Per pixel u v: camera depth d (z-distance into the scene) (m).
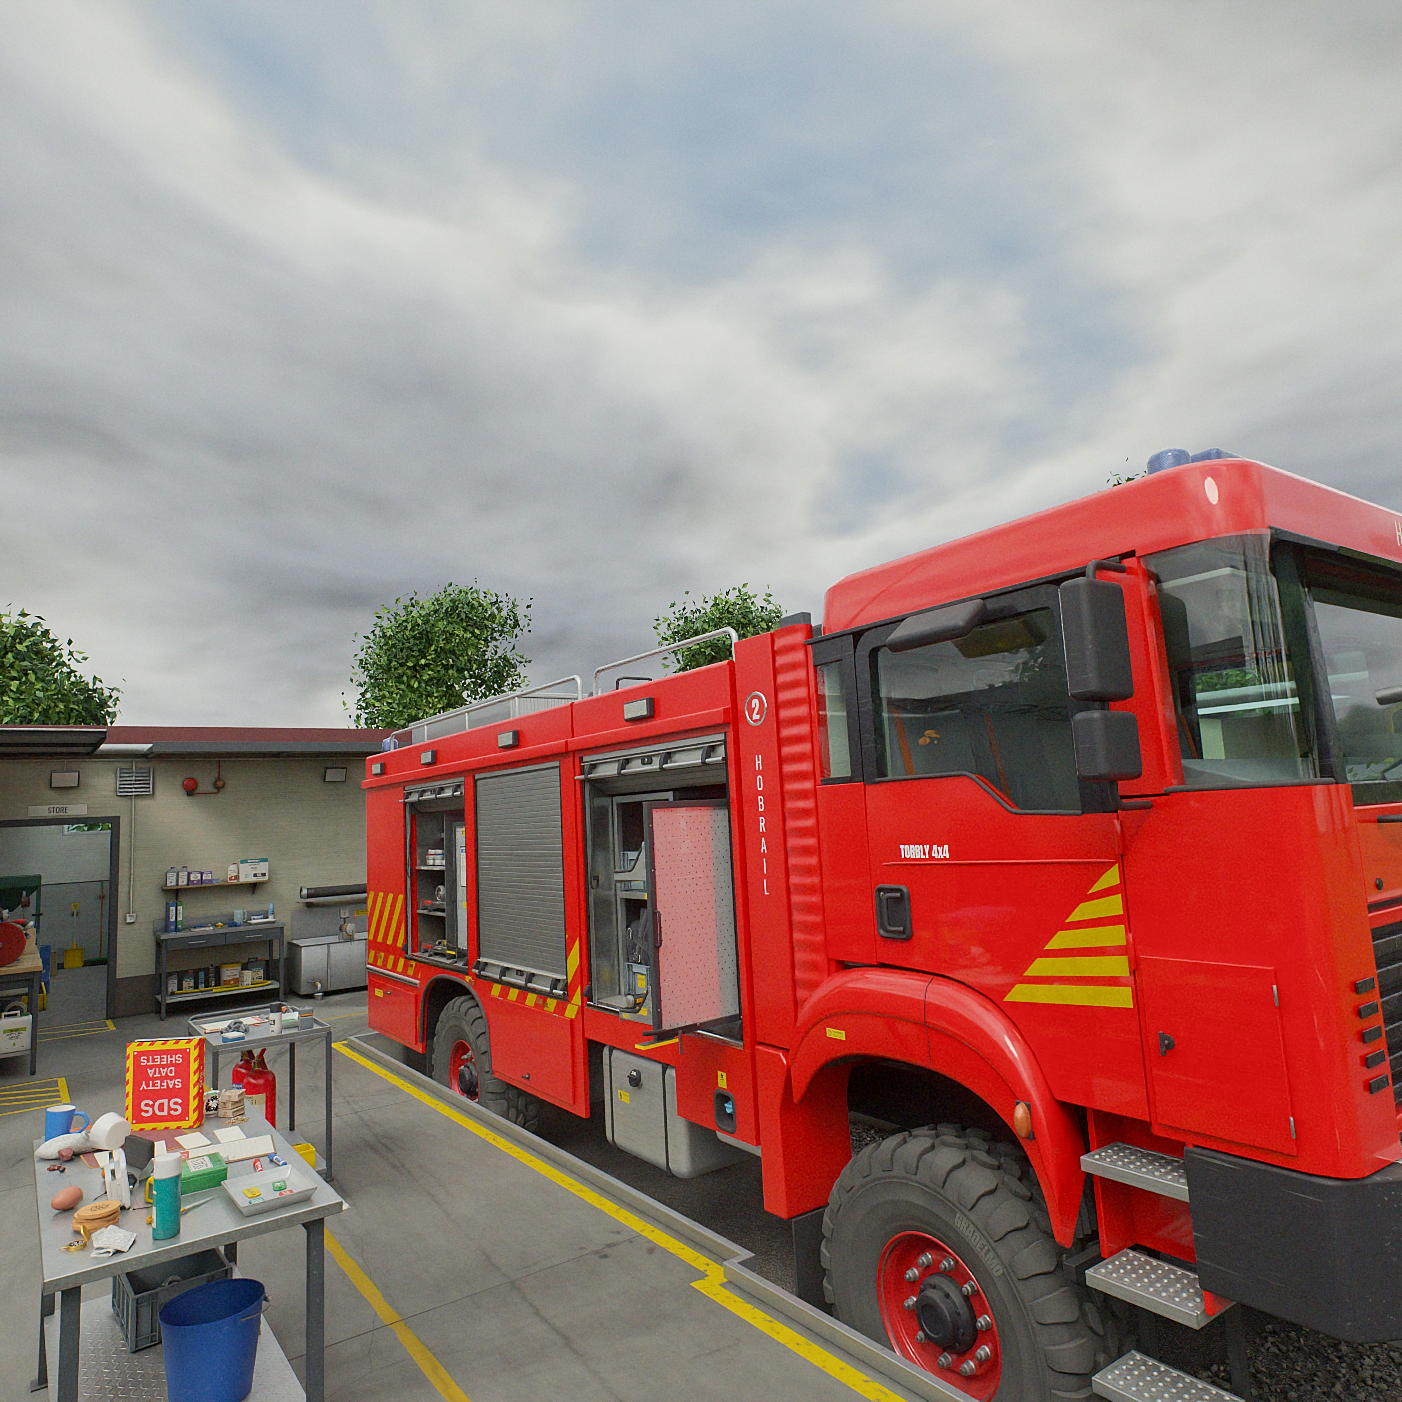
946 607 3.206
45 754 9.891
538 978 5.760
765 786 4.077
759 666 4.134
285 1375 2.881
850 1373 3.112
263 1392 2.800
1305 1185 2.359
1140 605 2.746
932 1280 3.380
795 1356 3.226
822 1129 4.040
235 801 11.231
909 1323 3.519
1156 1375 2.741
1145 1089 2.693
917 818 3.401
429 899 7.573
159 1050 3.498
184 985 10.523
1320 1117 2.346
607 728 5.144
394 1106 6.407
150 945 10.550
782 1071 3.904
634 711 4.842
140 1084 3.484
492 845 6.377
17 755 9.753
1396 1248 2.308
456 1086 6.979
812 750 3.873
